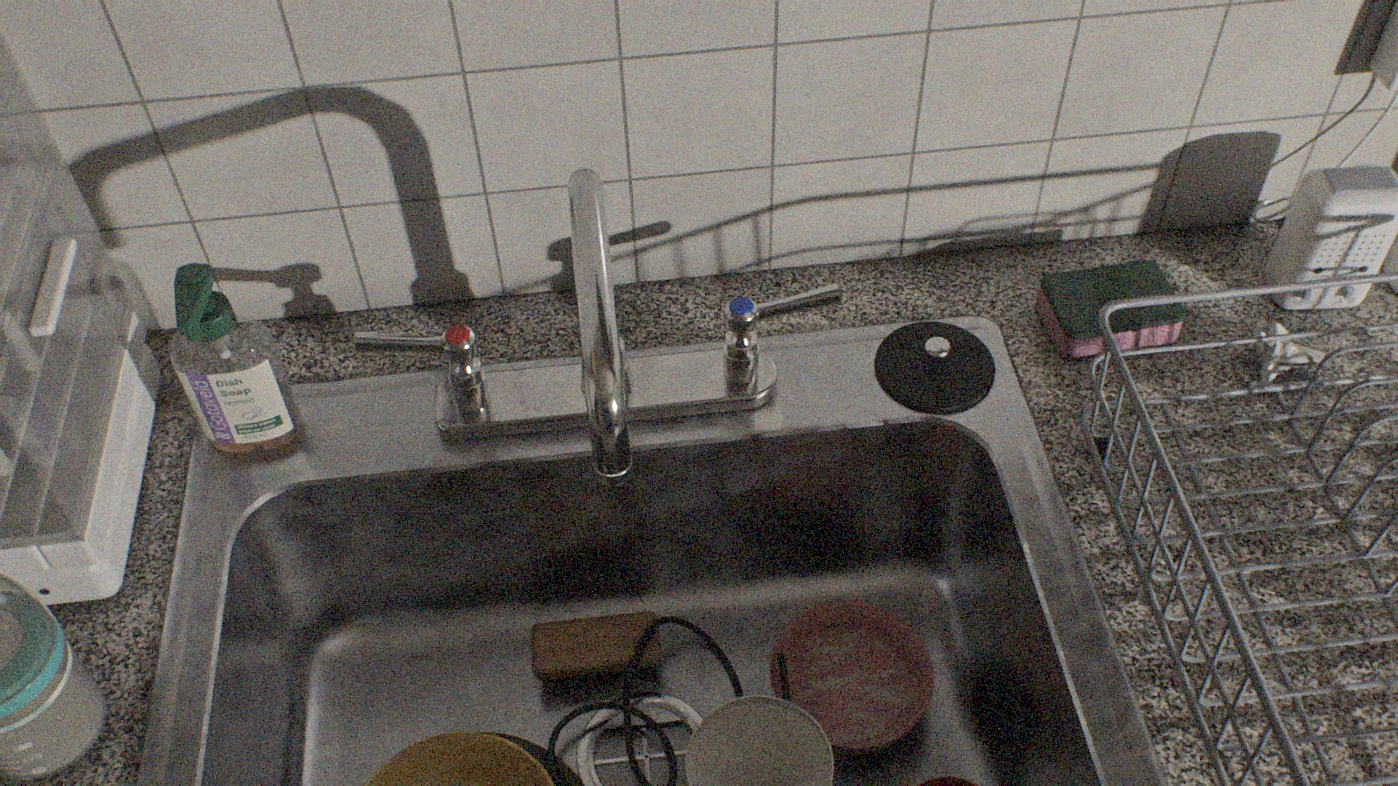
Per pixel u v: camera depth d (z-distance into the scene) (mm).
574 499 1013
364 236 1022
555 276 1076
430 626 1090
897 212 1066
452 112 945
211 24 872
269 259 1029
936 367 1013
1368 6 966
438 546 1035
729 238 1067
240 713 907
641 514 1035
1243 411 990
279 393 953
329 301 1069
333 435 995
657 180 1013
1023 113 1004
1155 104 1012
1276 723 695
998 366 1020
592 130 971
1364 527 922
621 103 956
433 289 1072
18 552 847
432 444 987
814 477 1026
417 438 991
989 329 1045
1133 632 873
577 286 746
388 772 950
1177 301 896
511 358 1044
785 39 931
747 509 1045
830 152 1012
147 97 908
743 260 1087
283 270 1039
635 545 1062
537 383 1001
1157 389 1006
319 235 1016
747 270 1096
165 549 936
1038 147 1031
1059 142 1030
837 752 996
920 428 998
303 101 924
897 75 965
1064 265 1094
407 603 1082
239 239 1010
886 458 1020
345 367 1042
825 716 1033
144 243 1003
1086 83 990
